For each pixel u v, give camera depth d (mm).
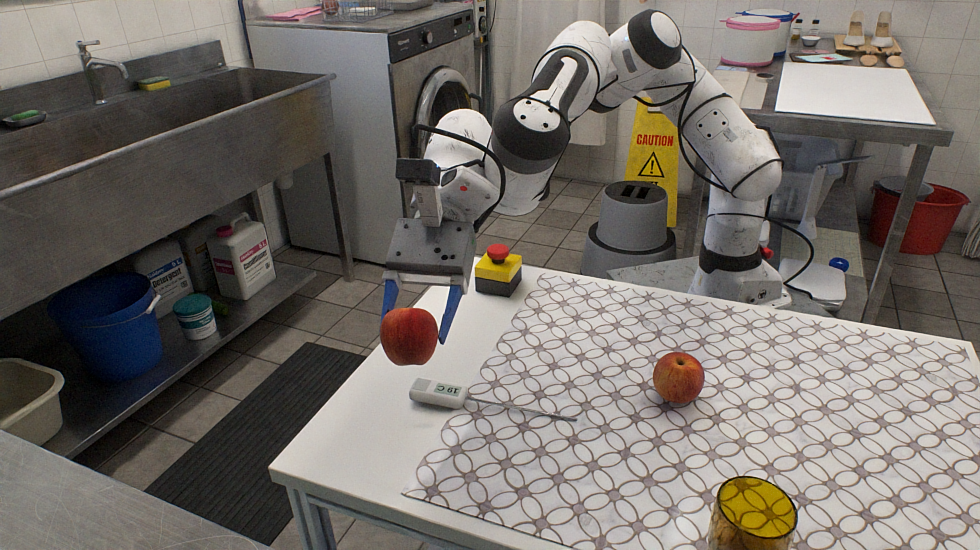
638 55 1052
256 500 1745
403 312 700
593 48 1004
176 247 2243
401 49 2401
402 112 2501
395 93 2430
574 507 729
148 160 1718
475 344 1011
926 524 700
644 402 881
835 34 2906
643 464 783
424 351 697
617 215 2535
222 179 1977
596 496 742
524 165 797
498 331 1041
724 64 2476
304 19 2535
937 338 1001
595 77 984
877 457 785
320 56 2483
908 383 905
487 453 804
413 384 893
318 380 2189
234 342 2408
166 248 2209
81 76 2033
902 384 903
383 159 2595
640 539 690
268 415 2042
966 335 2355
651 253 2543
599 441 818
